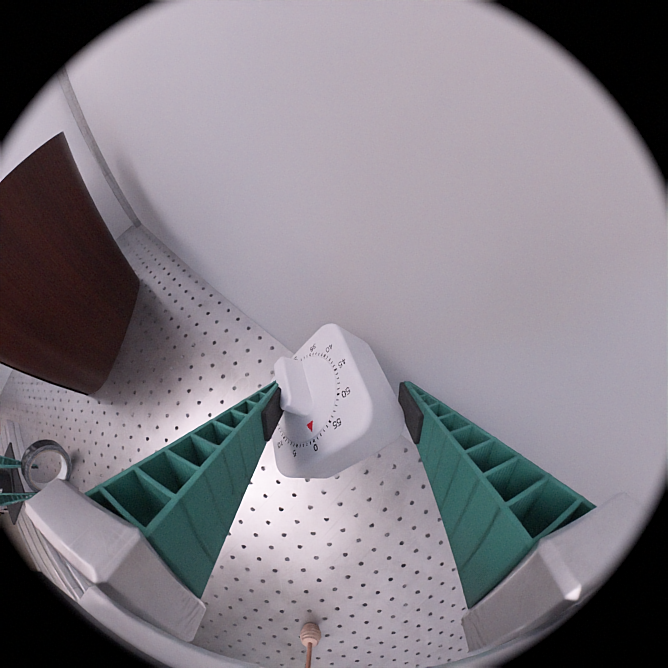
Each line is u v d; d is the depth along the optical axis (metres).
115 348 0.317
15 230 0.093
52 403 0.272
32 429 0.238
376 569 0.202
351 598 0.182
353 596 0.183
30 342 0.145
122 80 0.074
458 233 0.063
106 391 0.295
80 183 0.177
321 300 0.159
